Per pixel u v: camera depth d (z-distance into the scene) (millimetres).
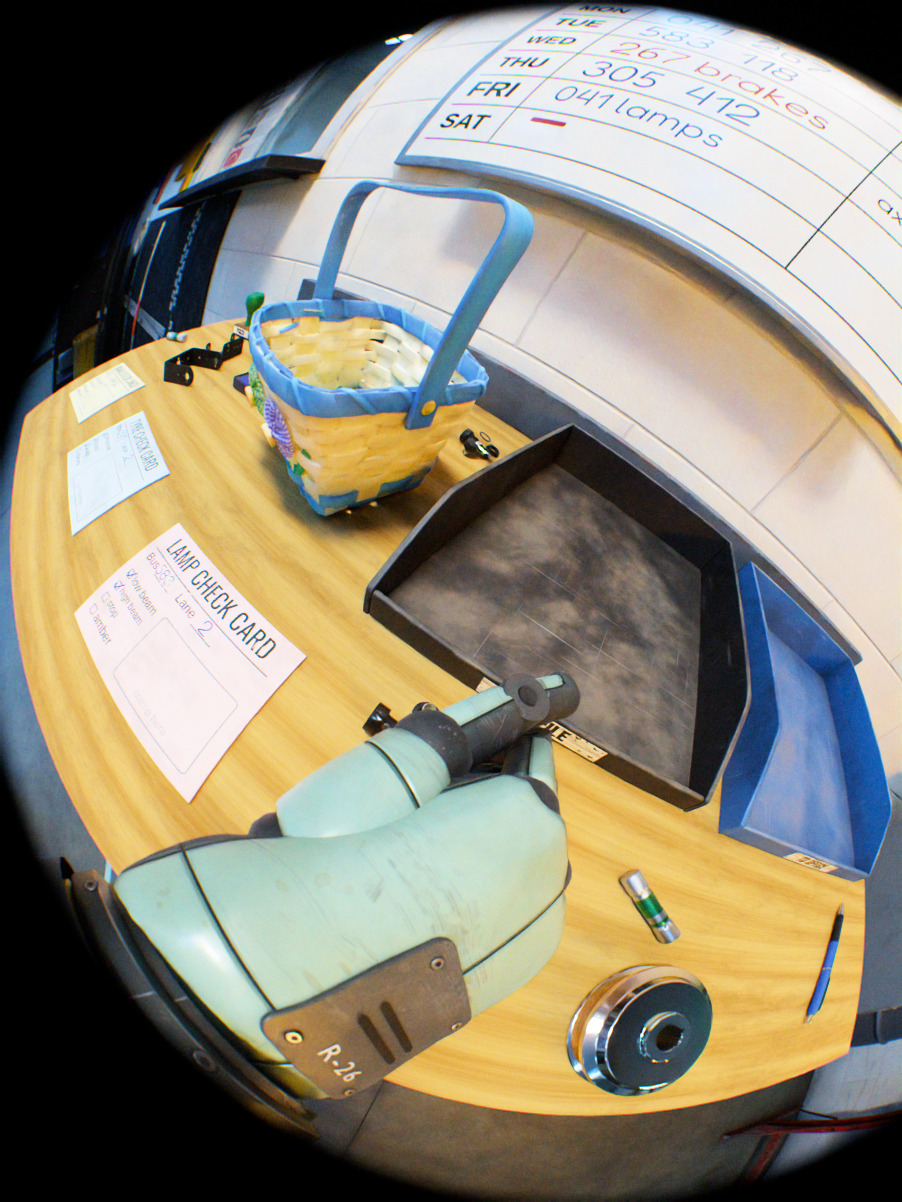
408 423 189
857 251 213
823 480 420
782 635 505
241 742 120
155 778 77
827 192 172
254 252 345
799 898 224
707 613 400
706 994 127
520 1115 293
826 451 398
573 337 414
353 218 142
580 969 133
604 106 159
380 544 242
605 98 146
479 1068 71
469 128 197
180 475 159
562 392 463
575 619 297
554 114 178
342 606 197
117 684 79
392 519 262
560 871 75
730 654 309
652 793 229
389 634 206
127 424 126
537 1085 71
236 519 179
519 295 392
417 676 200
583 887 168
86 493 83
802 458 416
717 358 381
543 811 77
